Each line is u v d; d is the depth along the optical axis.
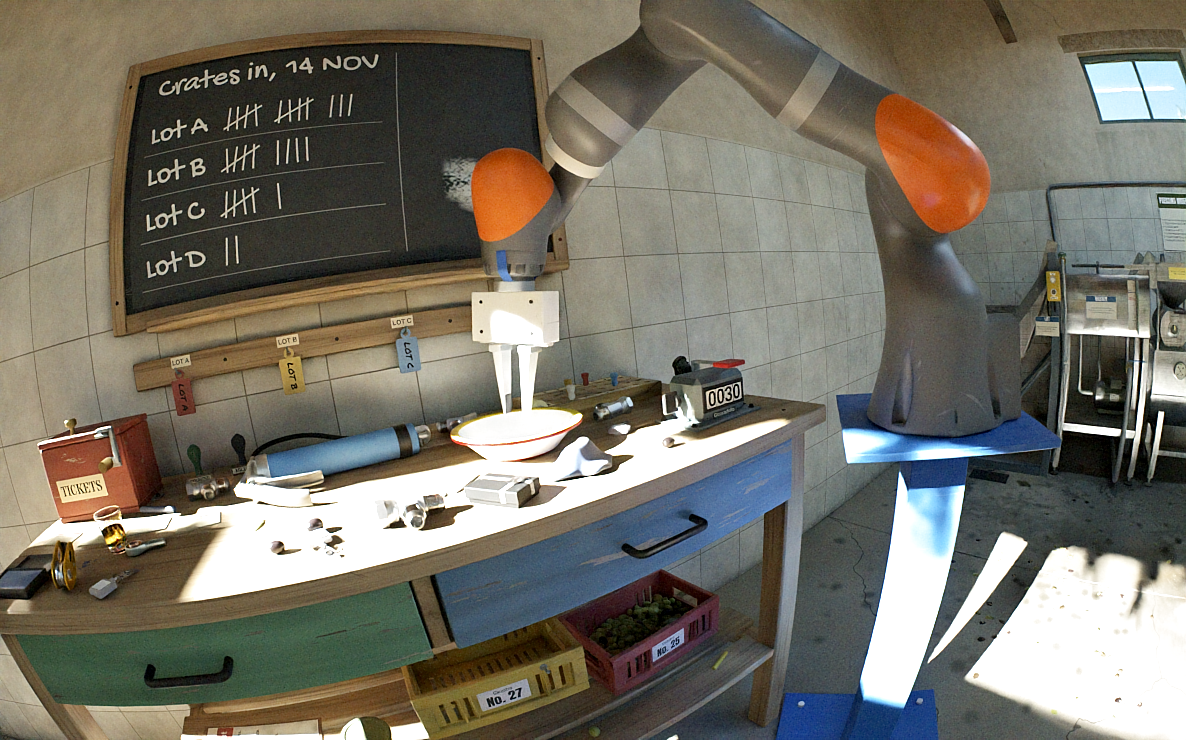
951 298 0.511
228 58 0.721
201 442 0.801
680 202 1.416
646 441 0.767
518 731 0.735
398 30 0.920
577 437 0.838
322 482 0.668
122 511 0.521
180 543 0.450
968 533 1.474
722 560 1.613
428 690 0.718
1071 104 1.439
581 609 0.981
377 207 0.960
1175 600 0.414
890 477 2.205
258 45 0.749
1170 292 0.891
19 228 0.473
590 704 0.803
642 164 1.338
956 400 0.506
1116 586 0.712
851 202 1.973
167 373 0.738
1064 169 1.660
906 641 0.617
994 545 1.320
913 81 2.451
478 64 1.042
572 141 0.632
